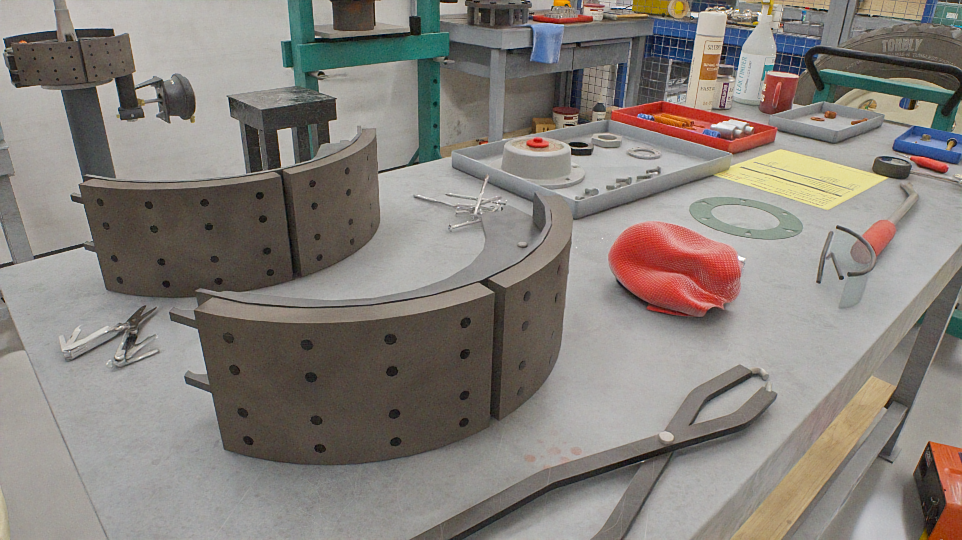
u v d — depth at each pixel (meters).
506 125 4.078
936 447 1.588
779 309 0.699
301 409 0.446
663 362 0.603
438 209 0.936
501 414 0.520
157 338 0.614
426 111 3.138
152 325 0.634
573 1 3.972
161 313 0.655
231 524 0.419
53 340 0.604
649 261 0.704
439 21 2.959
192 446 0.483
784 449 0.536
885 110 2.362
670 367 0.596
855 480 1.407
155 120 2.627
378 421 0.459
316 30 2.583
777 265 0.799
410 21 2.829
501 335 0.485
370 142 0.794
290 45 2.615
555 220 0.581
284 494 0.445
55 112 2.361
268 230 0.686
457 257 0.794
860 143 1.361
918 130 1.435
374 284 0.725
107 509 0.425
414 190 1.005
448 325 0.445
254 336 0.421
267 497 0.441
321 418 0.450
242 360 0.432
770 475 0.535
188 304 0.674
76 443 0.480
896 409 1.637
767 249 0.842
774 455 0.518
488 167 1.030
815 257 0.824
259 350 0.426
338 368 0.432
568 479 0.448
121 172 2.606
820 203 1.009
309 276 0.738
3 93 2.221
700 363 0.603
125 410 0.517
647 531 0.425
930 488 1.532
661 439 0.481
